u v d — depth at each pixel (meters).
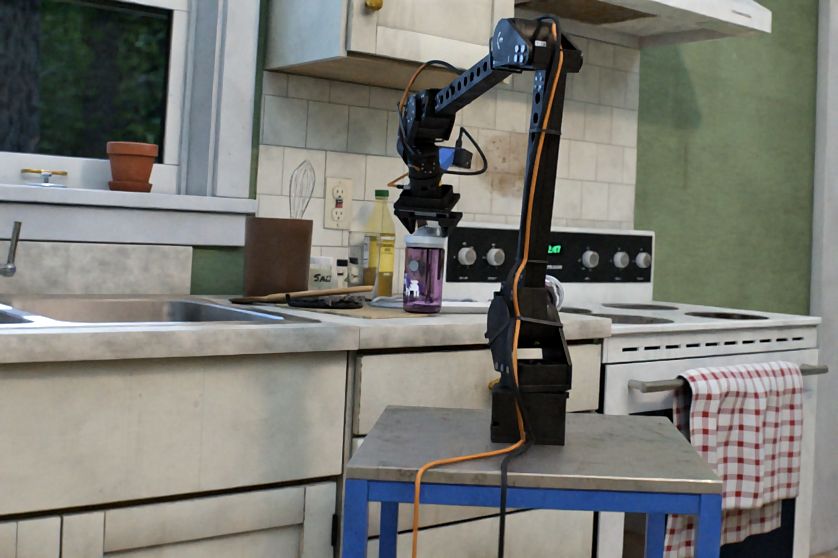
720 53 3.365
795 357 2.526
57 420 1.413
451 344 1.826
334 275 2.420
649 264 2.960
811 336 2.589
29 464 1.388
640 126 3.113
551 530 1.996
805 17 3.684
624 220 3.058
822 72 3.707
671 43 3.009
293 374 1.652
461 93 1.704
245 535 1.603
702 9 2.576
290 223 2.082
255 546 1.614
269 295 2.012
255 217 2.084
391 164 2.525
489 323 1.477
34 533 1.390
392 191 2.527
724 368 2.253
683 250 3.238
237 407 1.589
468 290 2.569
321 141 2.400
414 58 2.170
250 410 1.603
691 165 3.266
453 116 1.856
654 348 2.242
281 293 2.032
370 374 1.731
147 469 1.495
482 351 1.887
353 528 1.212
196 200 2.178
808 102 3.691
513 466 1.250
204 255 2.220
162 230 2.142
